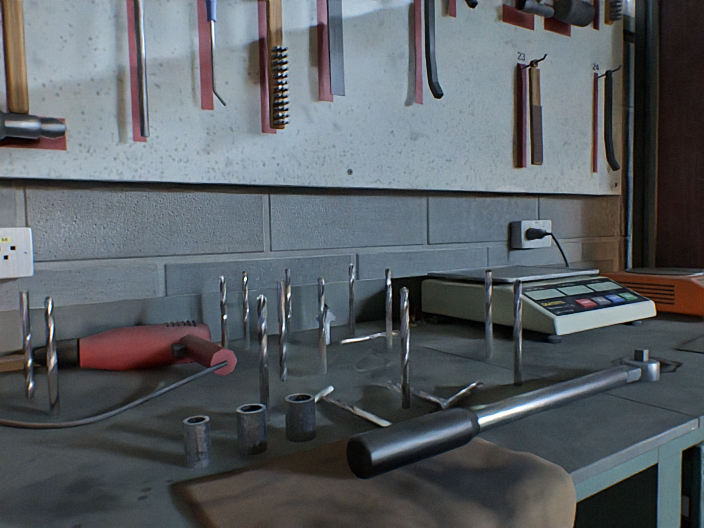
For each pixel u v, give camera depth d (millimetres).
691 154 1523
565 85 1421
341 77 991
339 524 351
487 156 1271
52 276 839
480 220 1353
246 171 941
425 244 1263
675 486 591
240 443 485
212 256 982
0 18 737
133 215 901
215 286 985
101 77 809
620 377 643
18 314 807
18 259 782
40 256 829
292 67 982
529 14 1259
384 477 426
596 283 1076
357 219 1151
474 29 1230
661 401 602
